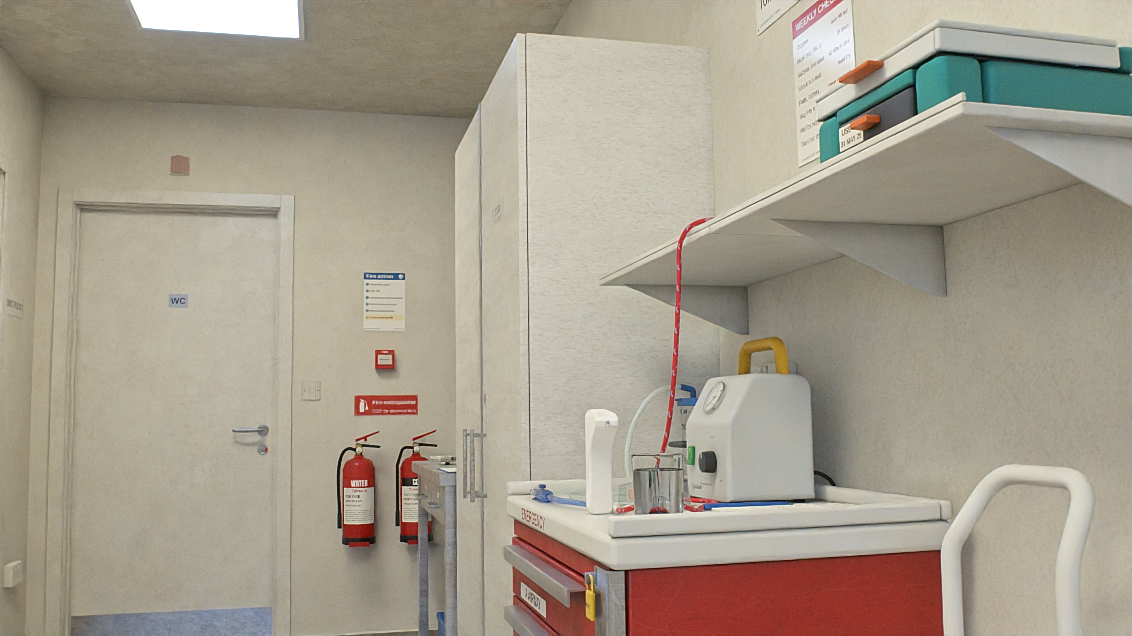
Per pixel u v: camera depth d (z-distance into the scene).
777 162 1.884
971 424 1.310
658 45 2.188
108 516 4.315
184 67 4.042
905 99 0.949
